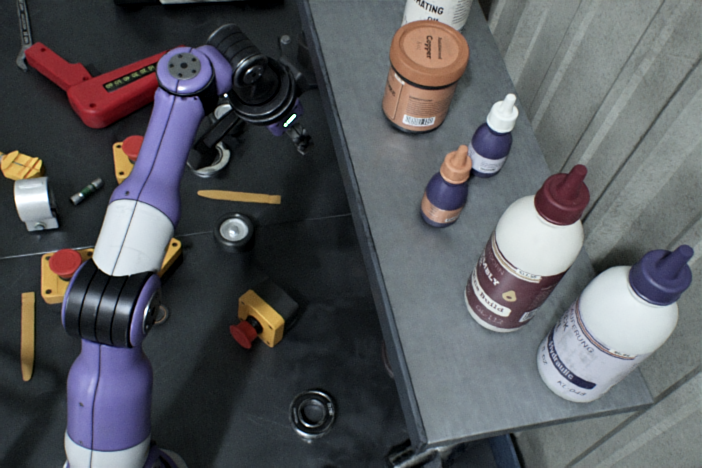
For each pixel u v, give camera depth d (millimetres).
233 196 1186
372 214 722
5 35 1309
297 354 1063
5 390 995
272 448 991
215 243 1114
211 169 1195
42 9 1351
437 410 627
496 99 820
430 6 768
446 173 662
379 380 1056
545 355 633
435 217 704
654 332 534
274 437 999
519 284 593
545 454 979
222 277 1113
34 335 1034
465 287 681
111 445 666
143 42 1339
